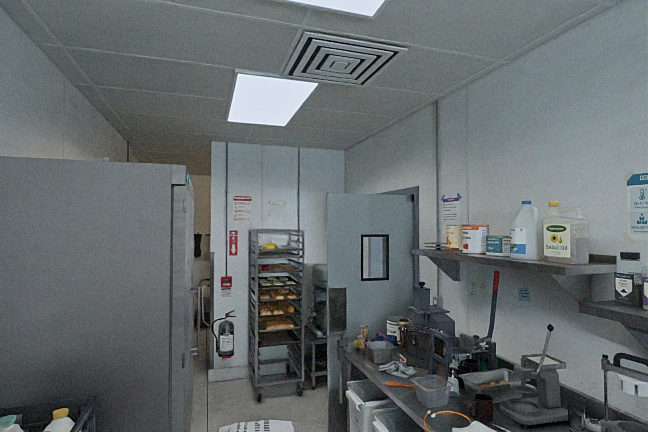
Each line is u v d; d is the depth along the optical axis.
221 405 3.727
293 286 4.340
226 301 4.375
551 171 1.963
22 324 1.456
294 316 4.199
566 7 1.680
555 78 1.945
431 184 3.005
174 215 1.637
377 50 2.051
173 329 1.627
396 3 1.651
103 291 1.544
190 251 2.245
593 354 1.744
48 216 1.490
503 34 1.918
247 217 4.468
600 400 1.691
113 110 3.194
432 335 2.164
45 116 2.157
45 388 1.476
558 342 1.916
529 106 2.100
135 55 2.157
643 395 1.306
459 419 1.715
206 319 6.554
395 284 3.191
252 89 2.655
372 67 2.262
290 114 3.252
